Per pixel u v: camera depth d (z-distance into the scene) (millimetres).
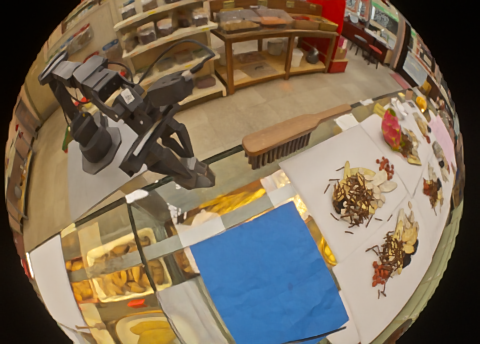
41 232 1170
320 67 2021
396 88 2216
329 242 313
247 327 248
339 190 348
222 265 305
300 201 516
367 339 182
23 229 1110
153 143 256
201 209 546
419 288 651
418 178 358
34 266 231
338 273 282
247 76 1848
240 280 292
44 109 2059
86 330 189
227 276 296
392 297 224
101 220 1298
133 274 417
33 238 1100
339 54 1885
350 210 328
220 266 305
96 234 1237
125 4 729
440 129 478
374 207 329
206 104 1833
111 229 1265
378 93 2030
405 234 286
